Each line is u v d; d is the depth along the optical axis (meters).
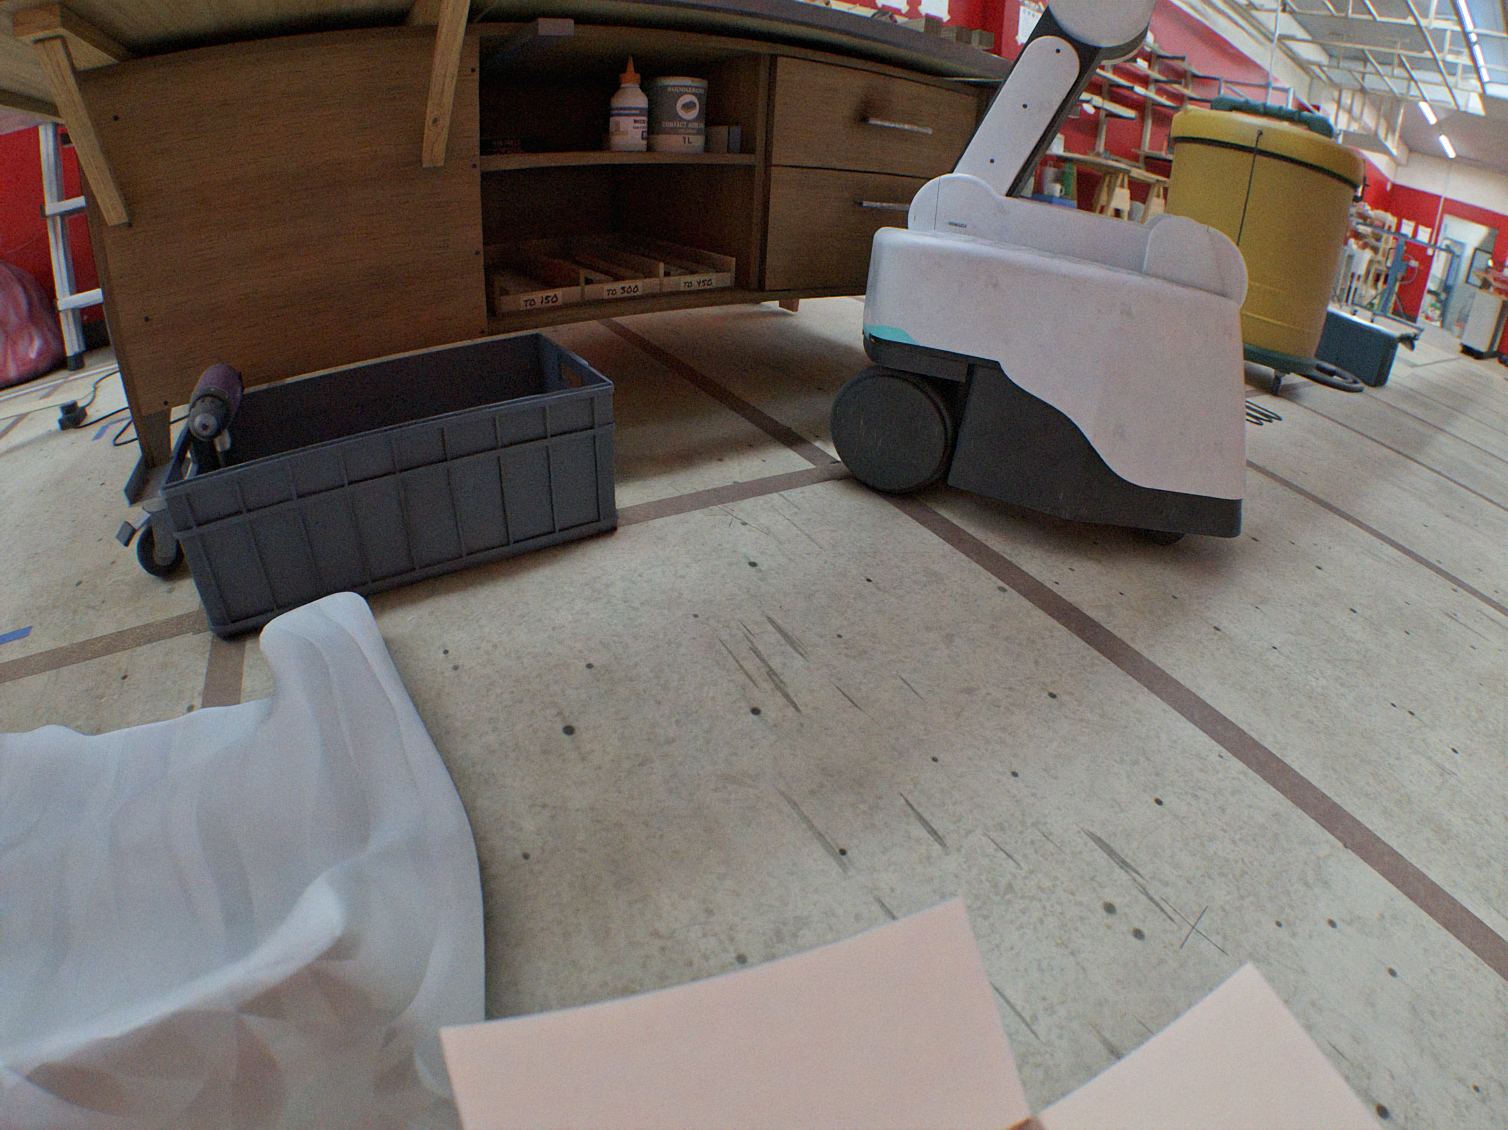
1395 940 0.387
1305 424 1.649
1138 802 0.551
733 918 0.462
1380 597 0.858
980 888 0.485
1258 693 0.673
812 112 1.100
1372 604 0.840
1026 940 0.442
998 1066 0.231
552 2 0.766
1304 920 0.423
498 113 1.368
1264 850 0.490
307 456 0.638
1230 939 0.421
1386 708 0.638
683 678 0.683
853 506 1.007
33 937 0.270
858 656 0.723
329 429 0.890
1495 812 0.479
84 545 0.806
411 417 0.957
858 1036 0.233
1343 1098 0.156
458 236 0.898
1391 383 2.602
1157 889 0.470
